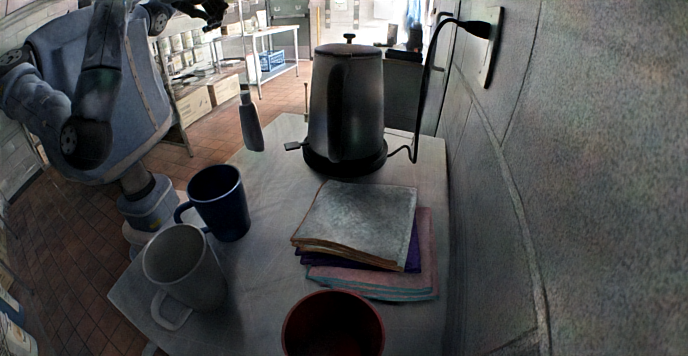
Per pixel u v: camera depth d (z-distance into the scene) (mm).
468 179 355
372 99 387
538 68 157
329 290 192
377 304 270
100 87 212
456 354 207
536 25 150
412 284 275
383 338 160
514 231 176
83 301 875
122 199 628
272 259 317
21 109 149
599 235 76
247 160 494
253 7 4432
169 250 243
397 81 1874
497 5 253
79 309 827
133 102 473
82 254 1127
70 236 1221
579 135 103
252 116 462
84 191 1647
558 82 126
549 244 121
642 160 50
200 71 2139
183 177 1816
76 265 1047
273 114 2706
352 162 442
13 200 1378
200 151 2119
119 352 734
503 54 244
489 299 185
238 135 2335
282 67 3590
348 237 311
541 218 138
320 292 190
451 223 404
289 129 598
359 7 3946
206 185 329
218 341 225
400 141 559
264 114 2713
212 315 248
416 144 414
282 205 396
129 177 587
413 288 271
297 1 4234
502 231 200
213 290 235
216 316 248
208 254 223
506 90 235
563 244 106
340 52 335
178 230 242
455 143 499
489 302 183
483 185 281
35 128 169
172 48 1686
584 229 89
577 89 103
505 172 219
